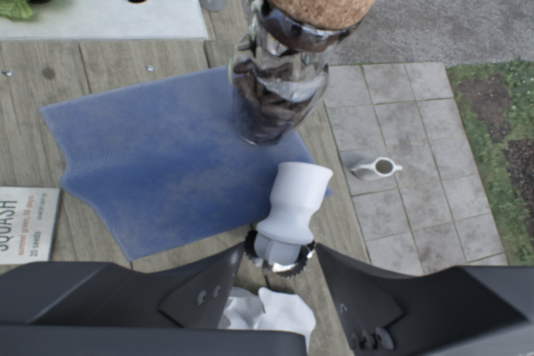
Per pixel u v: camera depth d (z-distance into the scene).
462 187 1.236
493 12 1.429
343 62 1.171
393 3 1.278
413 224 1.151
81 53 0.150
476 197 1.247
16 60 0.138
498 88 1.369
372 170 0.943
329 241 0.166
